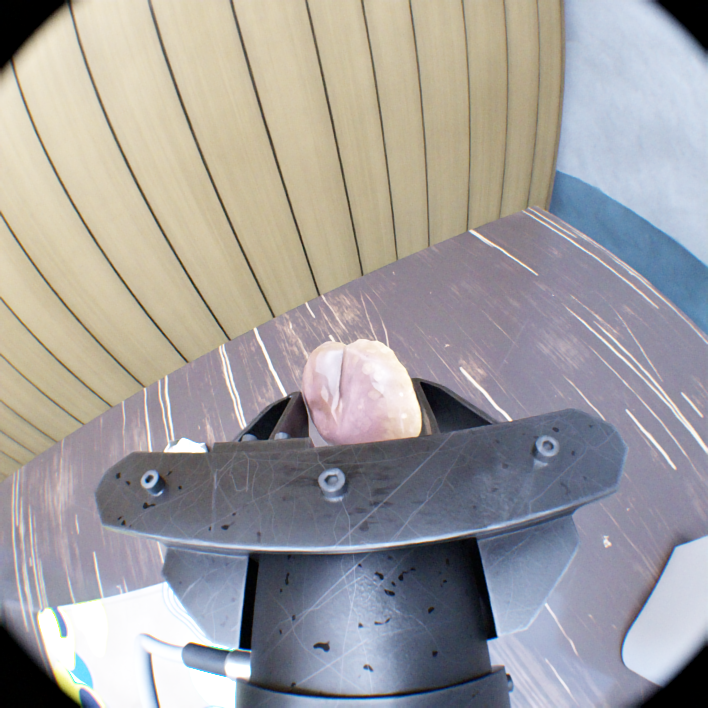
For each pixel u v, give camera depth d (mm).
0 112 132
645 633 124
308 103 381
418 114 464
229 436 370
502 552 63
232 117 347
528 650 178
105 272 391
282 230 512
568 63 456
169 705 148
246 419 382
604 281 435
